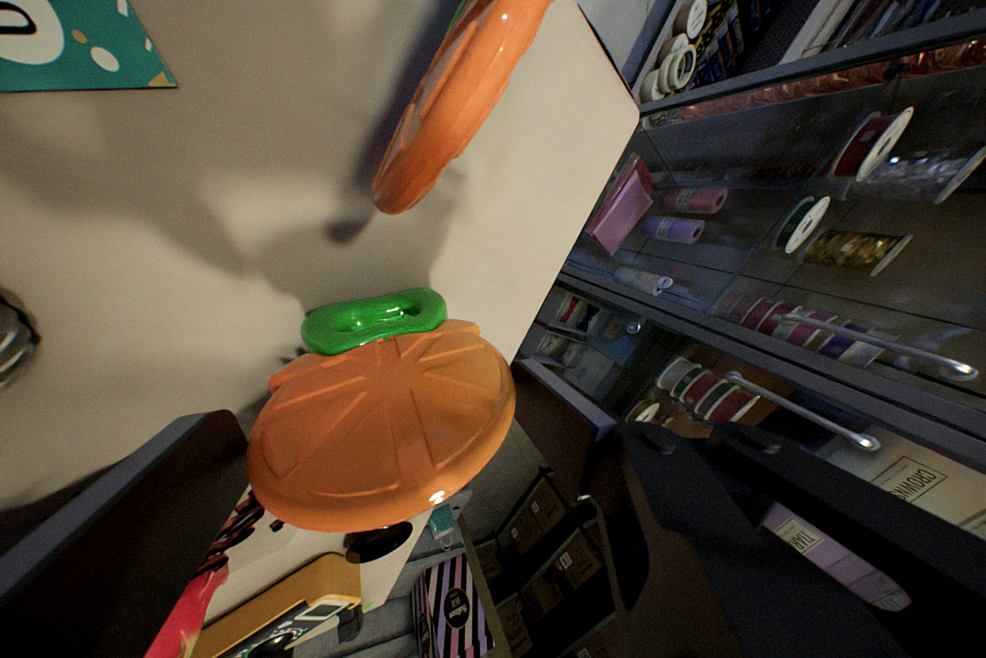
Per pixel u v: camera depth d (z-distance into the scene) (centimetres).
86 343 9.1
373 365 7.8
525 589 275.4
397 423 5.8
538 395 6.6
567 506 244.6
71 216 7.5
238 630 20.1
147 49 6.6
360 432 5.5
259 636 19.9
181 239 8.9
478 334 10.3
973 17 25.2
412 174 5.5
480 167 12.2
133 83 6.8
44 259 7.7
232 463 5.4
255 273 10.3
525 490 299.6
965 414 23.0
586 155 14.4
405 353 8.2
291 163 9.2
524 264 16.5
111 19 6.2
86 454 10.9
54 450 10.3
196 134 7.8
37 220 7.3
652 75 82.4
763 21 89.7
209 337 10.8
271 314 11.4
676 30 79.8
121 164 7.5
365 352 8.3
